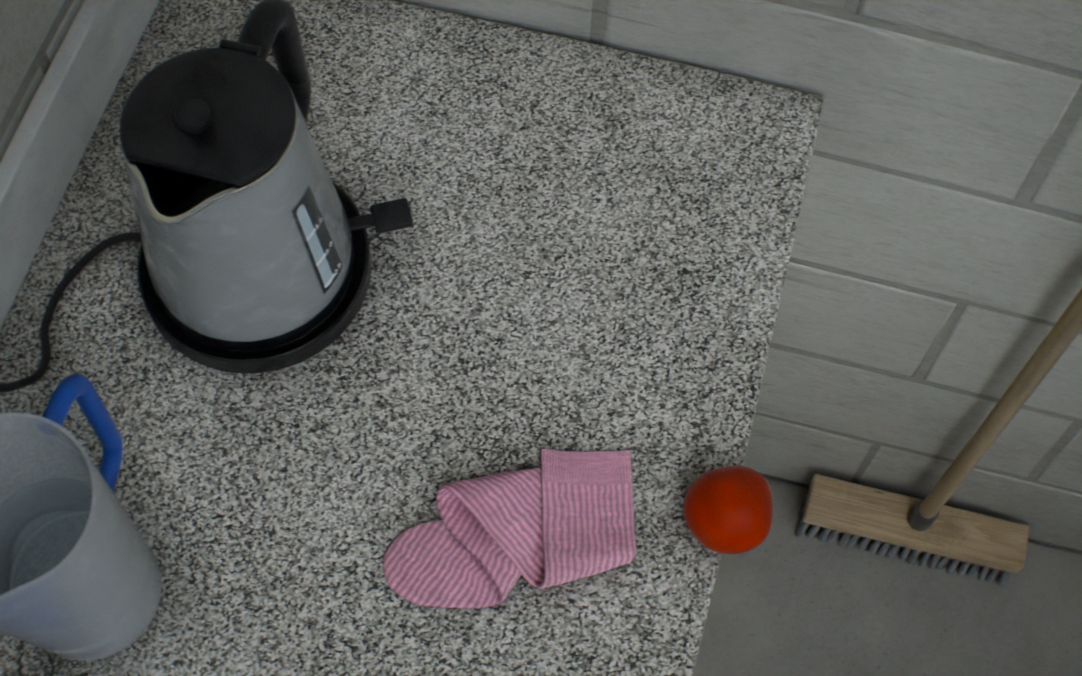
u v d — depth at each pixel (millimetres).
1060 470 1775
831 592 1969
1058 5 1062
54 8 1125
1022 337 1513
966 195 1318
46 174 1144
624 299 1148
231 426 1099
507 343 1131
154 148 946
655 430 1101
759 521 1020
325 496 1076
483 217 1179
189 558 1054
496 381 1117
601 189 1191
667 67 1245
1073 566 1984
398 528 1066
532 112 1223
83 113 1182
